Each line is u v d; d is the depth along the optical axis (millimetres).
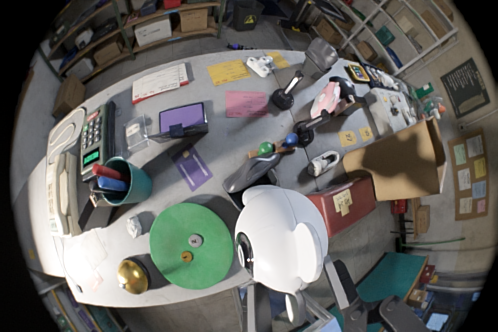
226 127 335
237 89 360
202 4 929
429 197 1204
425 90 879
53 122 486
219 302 990
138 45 1046
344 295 58
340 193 276
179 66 324
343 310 53
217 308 972
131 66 1108
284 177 350
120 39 878
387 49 1045
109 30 594
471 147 464
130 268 195
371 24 1122
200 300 954
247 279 287
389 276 1086
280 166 352
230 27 1529
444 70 562
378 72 586
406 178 227
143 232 248
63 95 501
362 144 448
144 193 236
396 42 1029
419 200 1335
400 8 629
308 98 415
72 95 636
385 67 1250
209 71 349
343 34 1453
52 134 162
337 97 325
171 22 1197
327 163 390
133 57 1087
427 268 746
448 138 814
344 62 529
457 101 536
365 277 1354
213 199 302
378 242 1539
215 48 1403
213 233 283
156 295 224
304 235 77
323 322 394
